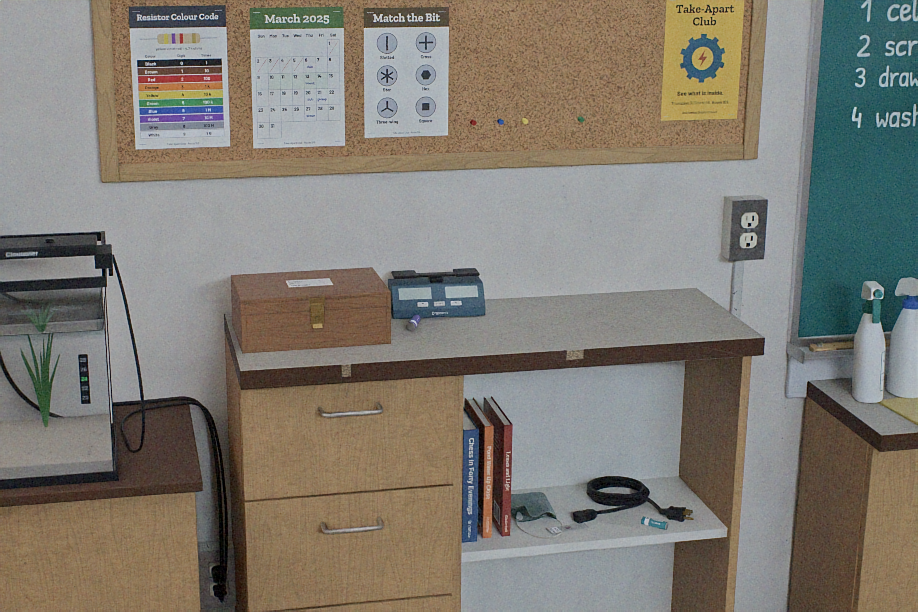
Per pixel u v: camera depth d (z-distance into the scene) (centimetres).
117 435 254.6
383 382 250.5
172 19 253.1
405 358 248.1
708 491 285.7
